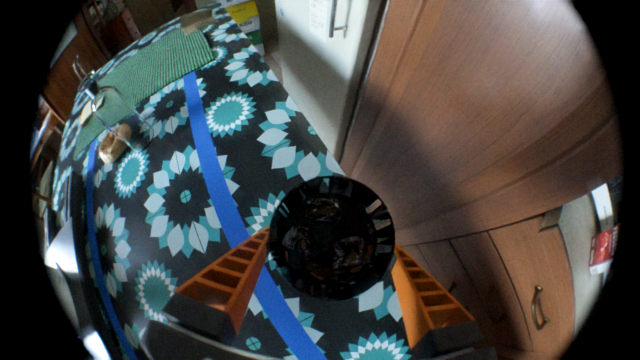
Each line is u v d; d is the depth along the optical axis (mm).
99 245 182
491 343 336
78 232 164
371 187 736
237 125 297
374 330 194
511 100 183
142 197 232
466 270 399
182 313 53
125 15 993
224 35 418
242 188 256
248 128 295
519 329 232
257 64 363
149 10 985
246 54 378
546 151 160
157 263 197
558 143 139
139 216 219
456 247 413
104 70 378
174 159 263
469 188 324
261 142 287
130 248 196
